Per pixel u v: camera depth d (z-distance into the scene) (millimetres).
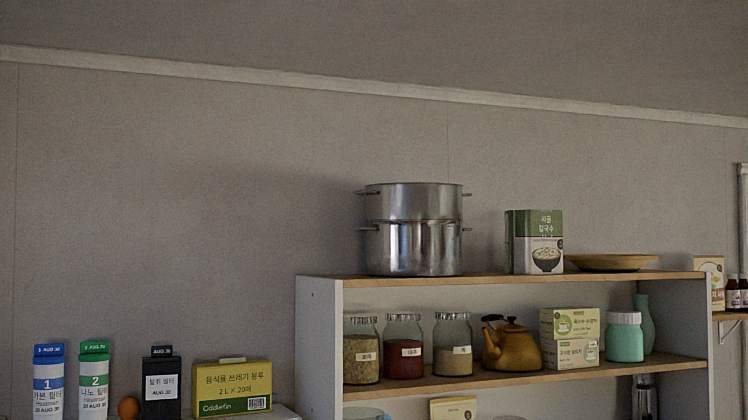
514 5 1321
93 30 1474
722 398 2409
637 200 2298
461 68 1795
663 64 1757
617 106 2248
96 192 1646
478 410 1993
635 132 2308
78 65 1636
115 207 1661
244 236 1780
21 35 1509
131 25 1440
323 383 1617
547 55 1672
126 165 1675
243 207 1782
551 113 2177
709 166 2434
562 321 1871
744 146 2506
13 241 1573
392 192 1685
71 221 1622
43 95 1610
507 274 1834
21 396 1565
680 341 2090
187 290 1718
